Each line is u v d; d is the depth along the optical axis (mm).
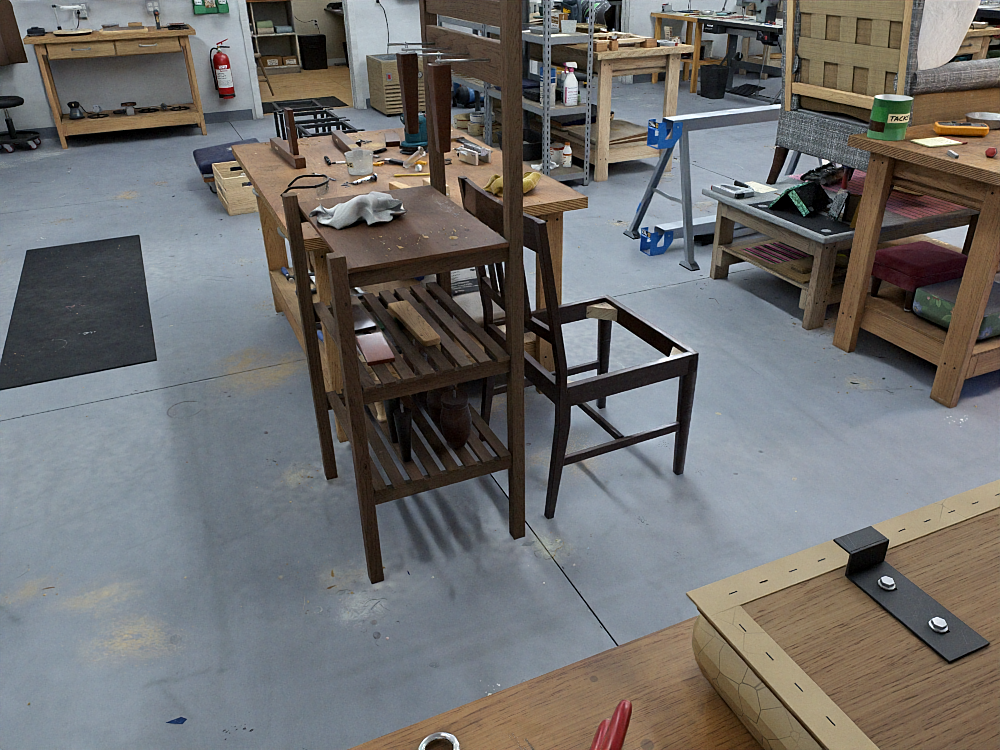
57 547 2315
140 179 5918
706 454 2676
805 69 3612
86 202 5412
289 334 3545
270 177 2969
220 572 2212
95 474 2631
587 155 5475
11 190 5708
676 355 2356
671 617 2040
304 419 2913
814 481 2536
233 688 1868
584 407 2588
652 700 795
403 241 1894
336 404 2414
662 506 2437
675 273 4109
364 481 2004
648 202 4479
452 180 2892
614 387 2278
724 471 2590
